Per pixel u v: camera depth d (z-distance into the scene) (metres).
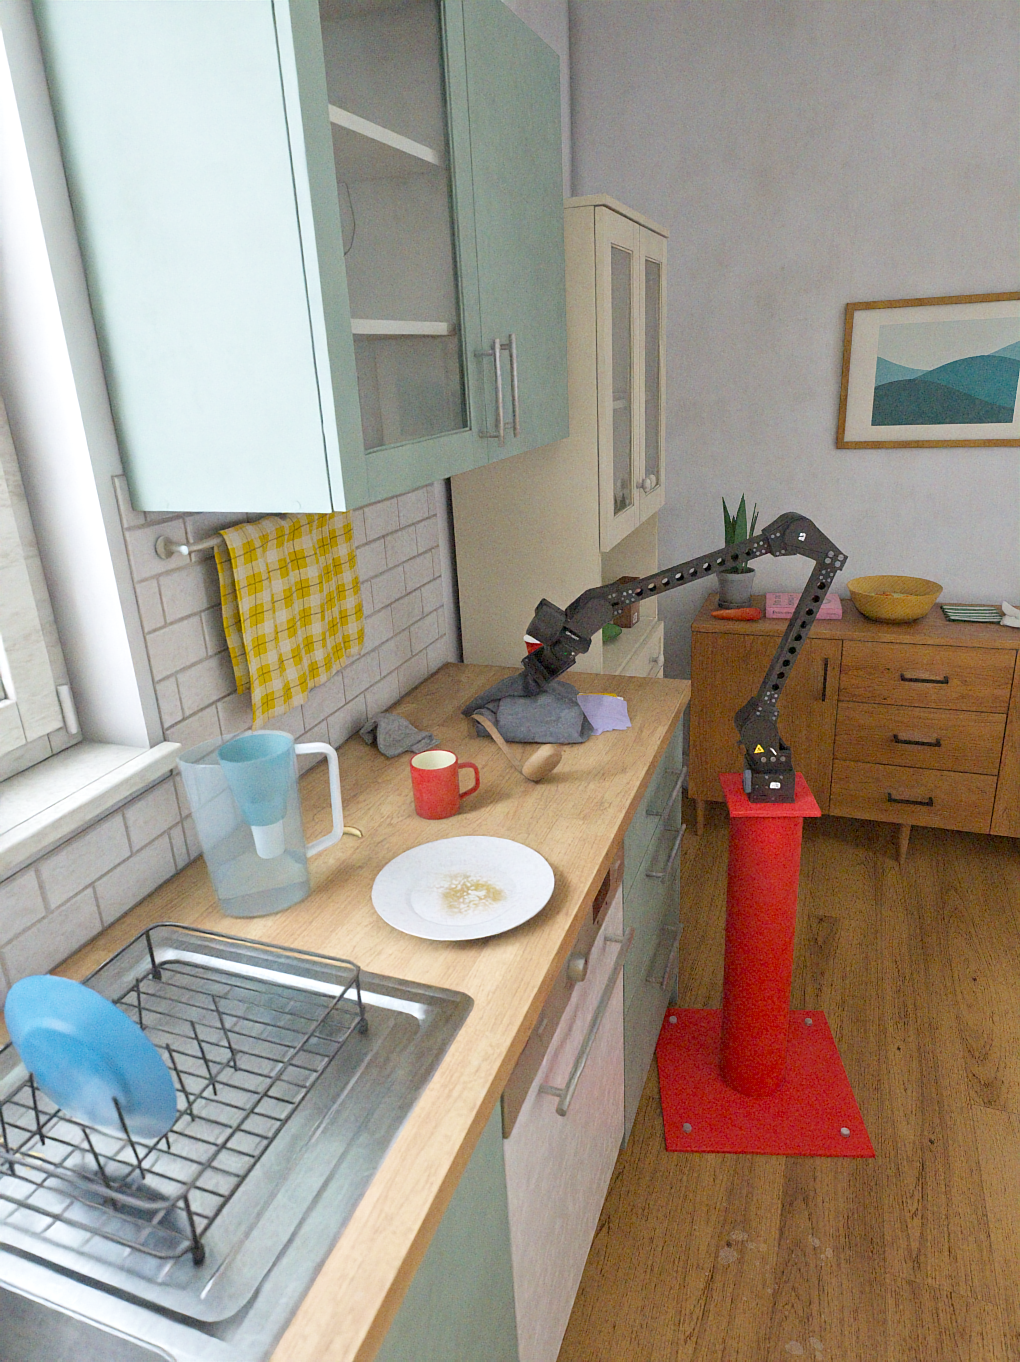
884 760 2.767
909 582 2.848
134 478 1.196
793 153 2.661
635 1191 1.822
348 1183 0.826
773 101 2.635
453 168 1.318
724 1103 2.007
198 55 0.971
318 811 1.528
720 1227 1.738
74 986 0.786
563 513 2.069
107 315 1.124
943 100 2.494
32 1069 0.830
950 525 2.852
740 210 2.760
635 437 2.244
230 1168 0.856
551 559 2.118
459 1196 0.921
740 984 1.936
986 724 2.624
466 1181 0.937
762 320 2.843
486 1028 1.011
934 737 2.690
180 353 1.106
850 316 2.738
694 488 3.096
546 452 2.034
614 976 1.368
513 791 1.561
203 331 1.084
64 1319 0.731
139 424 1.164
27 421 1.163
